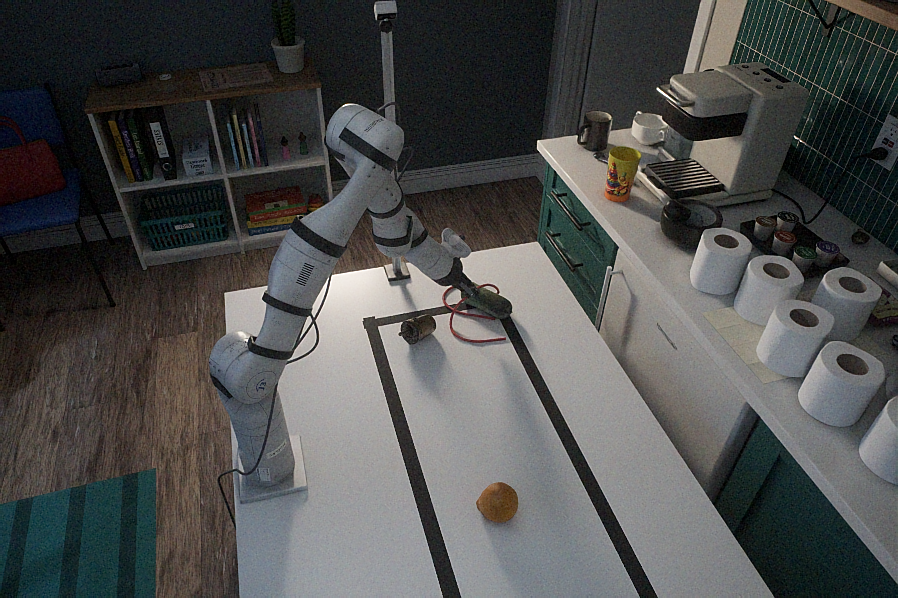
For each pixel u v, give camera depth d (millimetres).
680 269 1510
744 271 1506
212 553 1932
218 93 2555
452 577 1123
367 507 1225
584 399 1429
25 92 2532
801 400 1200
